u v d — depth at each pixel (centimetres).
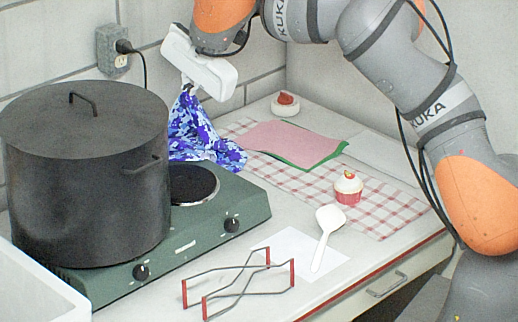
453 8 258.8
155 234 223.4
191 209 240.0
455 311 225.8
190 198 241.5
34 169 209.1
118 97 224.3
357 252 239.7
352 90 292.2
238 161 271.4
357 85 290.3
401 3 213.8
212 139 262.0
